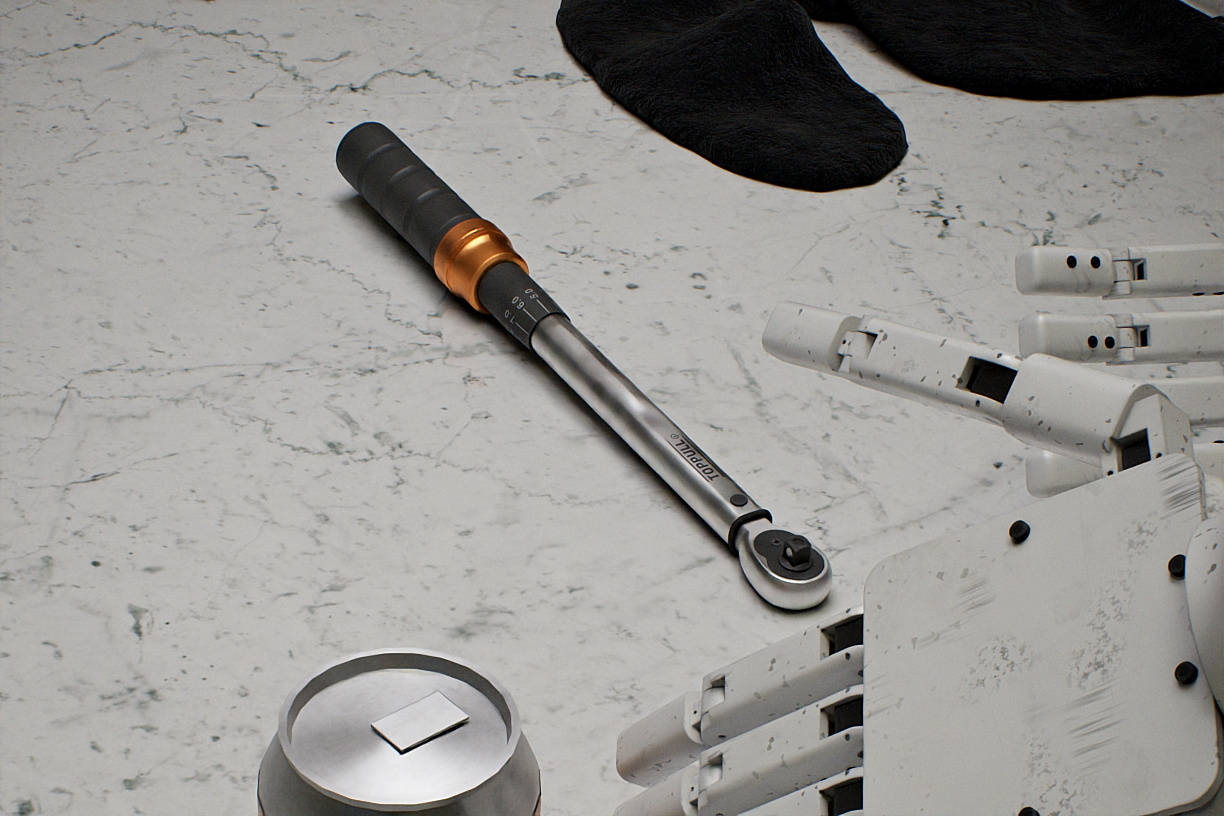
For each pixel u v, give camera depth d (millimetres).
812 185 1083
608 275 1030
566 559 889
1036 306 1022
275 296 1011
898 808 564
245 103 1129
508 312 974
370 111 1127
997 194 1088
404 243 1044
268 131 1111
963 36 1174
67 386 960
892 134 1108
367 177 1037
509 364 980
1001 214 1076
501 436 944
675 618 866
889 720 576
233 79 1146
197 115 1120
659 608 870
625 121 1127
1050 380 591
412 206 1016
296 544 891
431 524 902
